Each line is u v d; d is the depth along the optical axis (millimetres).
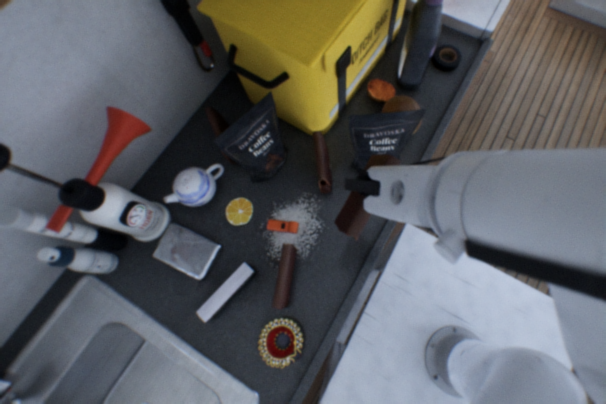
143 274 640
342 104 715
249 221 671
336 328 586
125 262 649
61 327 608
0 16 380
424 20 598
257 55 553
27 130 464
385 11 653
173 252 631
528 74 1874
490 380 391
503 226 173
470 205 197
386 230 644
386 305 672
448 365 544
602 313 140
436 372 621
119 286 633
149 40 566
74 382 619
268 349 571
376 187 302
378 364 636
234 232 664
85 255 570
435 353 624
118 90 560
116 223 545
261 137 573
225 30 542
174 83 663
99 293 627
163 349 592
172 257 627
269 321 606
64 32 446
